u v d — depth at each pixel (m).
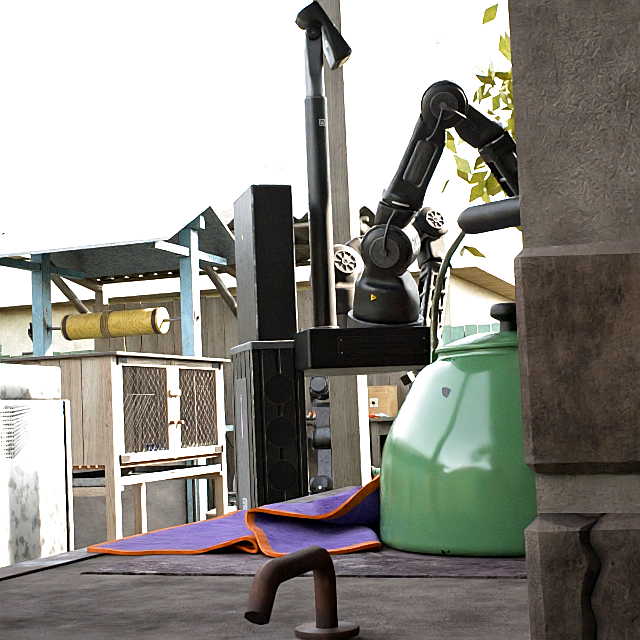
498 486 0.713
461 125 2.202
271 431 2.309
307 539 0.810
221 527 0.971
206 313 10.038
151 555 0.804
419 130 2.213
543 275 0.320
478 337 0.787
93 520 6.868
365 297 2.297
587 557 0.311
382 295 2.279
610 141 0.321
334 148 3.333
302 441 2.325
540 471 0.320
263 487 2.295
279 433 2.313
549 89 0.328
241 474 2.425
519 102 0.331
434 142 2.215
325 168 2.484
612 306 0.313
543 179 0.327
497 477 0.714
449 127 2.206
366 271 2.297
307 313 9.706
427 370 0.791
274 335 2.344
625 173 0.319
